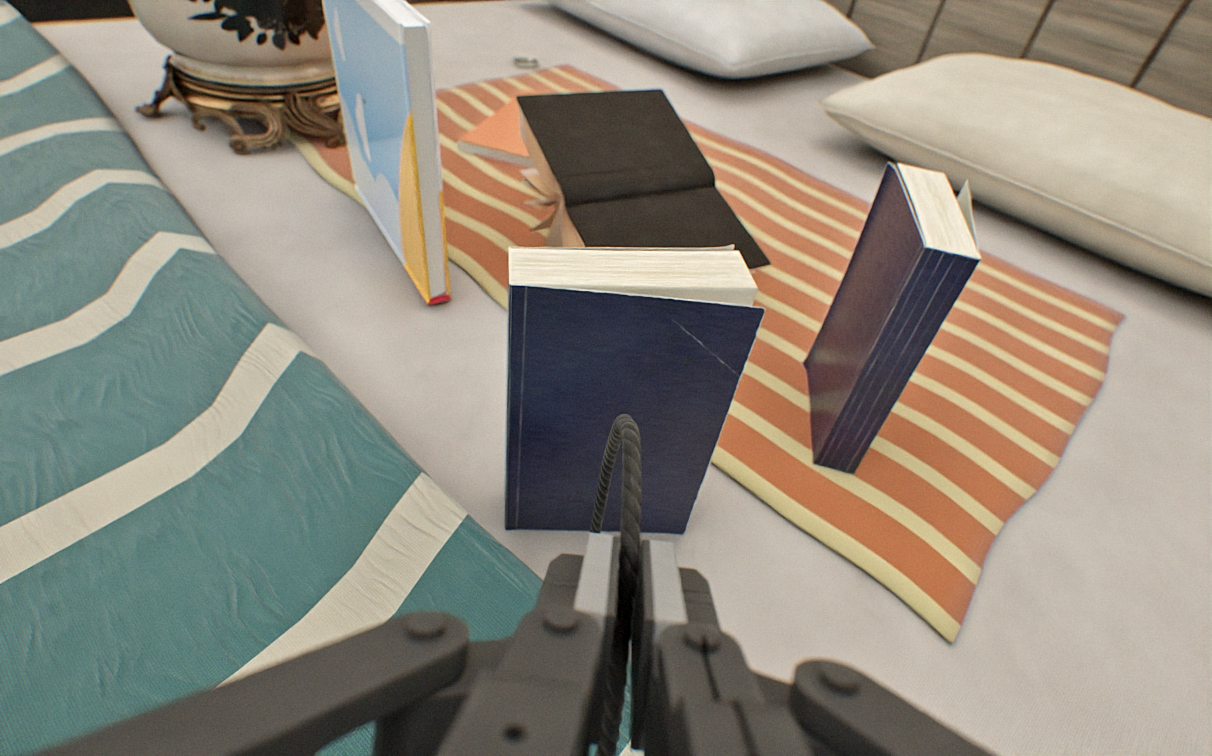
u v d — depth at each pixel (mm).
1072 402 533
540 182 561
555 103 550
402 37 382
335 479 339
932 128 787
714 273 285
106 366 419
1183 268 659
